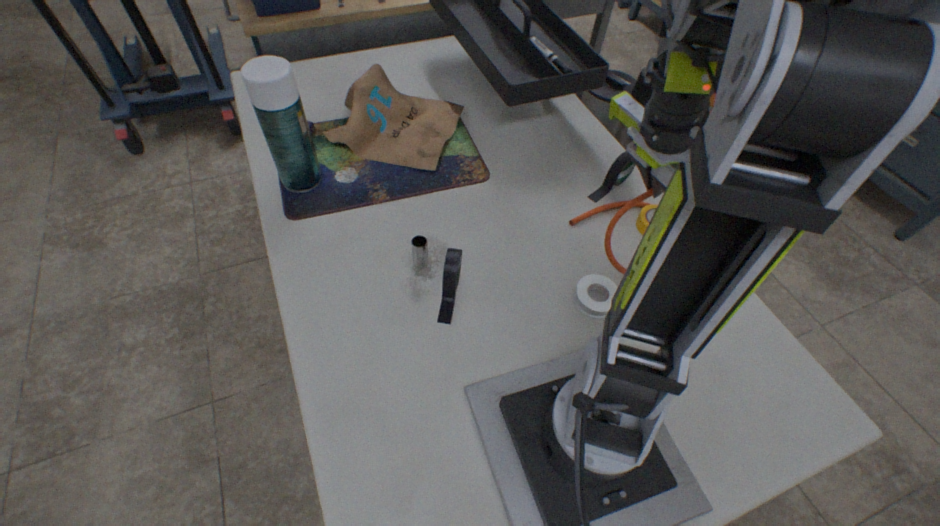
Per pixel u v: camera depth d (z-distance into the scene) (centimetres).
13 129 181.4
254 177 72.2
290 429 119.6
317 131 79.0
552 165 77.3
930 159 156.0
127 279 143.9
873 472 120.8
